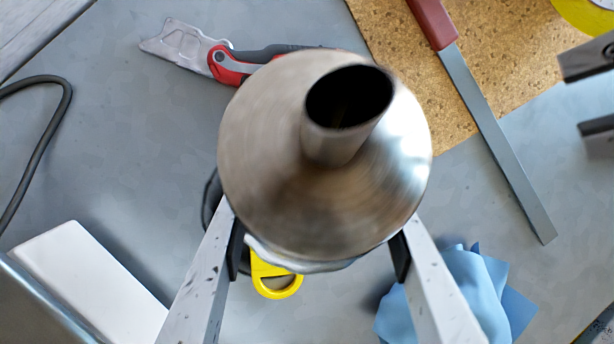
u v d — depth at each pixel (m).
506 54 0.294
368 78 0.058
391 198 0.081
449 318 0.087
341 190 0.078
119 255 0.266
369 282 0.304
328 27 0.269
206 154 0.267
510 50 0.294
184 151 0.264
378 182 0.079
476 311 0.266
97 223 0.260
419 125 0.087
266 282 0.288
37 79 0.235
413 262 0.103
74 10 0.240
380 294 0.308
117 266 0.248
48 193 0.252
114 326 0.204
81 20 0.241
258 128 0.081
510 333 0.284
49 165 0.249
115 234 0.263
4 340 0.168
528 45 0.296
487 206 0.314
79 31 0.241
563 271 0.338
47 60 0.240
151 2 0.246
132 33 0.247
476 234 0.316
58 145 0.249
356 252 0.083
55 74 0.242
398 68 0.280
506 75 0.296
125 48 0.248
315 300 0.298
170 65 0.254
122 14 0.244
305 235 0.080
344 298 0.302
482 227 0.316
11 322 0.167
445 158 0.301
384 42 0.275
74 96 0.246
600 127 0.080
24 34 0.223
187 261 0.275
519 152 0.312
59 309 0.174
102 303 0.209
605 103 0.321
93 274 0.220
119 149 0.256
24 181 0.233
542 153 0.316
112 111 0.252
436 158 0.299
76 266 0.212
